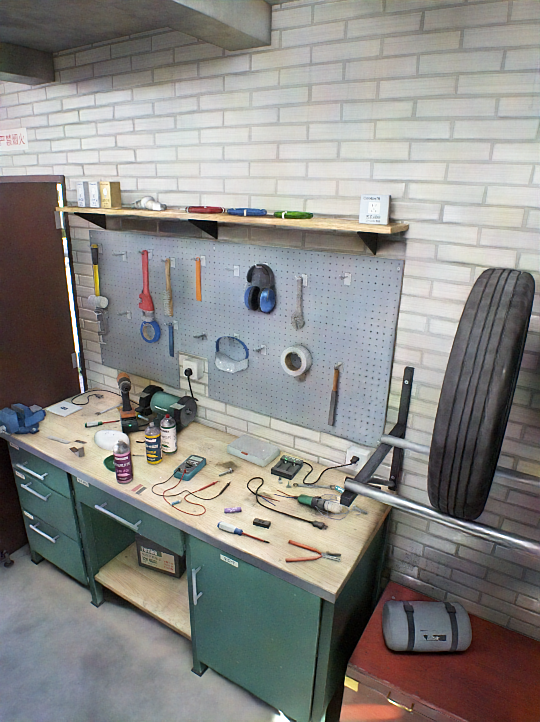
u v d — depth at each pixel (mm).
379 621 1742
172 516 1696
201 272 2071
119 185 2110
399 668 1560
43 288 2477
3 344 2337
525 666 1559
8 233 2245
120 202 2135
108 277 2401
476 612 1859
